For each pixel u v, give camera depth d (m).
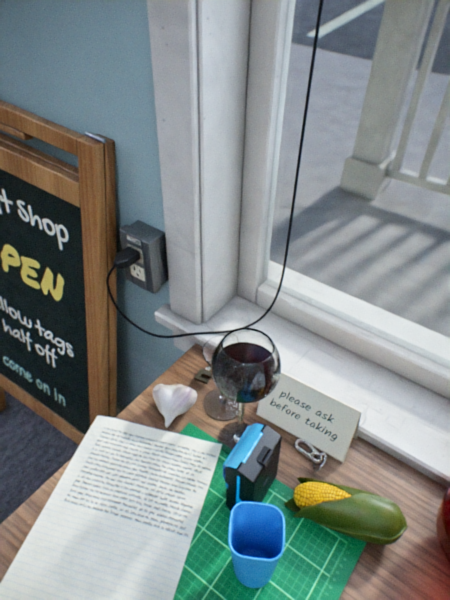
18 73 0.940
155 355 1.192
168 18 0.673
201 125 0.747
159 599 0.678
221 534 0.734
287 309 0.994
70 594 0.685
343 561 0.713
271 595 0.682
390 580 0.701
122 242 0.939
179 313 1.014
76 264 1.018
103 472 0.802
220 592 0.684
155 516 0.751
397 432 0.834
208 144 0.775
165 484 0.785
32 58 0.895
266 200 0.895
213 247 0.909
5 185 1.047
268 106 0.786
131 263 0.911
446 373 0.862
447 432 0.836
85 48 0.809
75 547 0.724
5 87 0.985
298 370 0.922
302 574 0.700
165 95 0.741
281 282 0.906
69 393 1.247
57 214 0.987
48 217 1.008
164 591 0.684
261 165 0.850
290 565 0.707
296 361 0.937
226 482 0.712
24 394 1.377
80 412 1.253
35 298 1.160
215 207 0.861
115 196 0.930
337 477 0.799
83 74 0.841
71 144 0.875
